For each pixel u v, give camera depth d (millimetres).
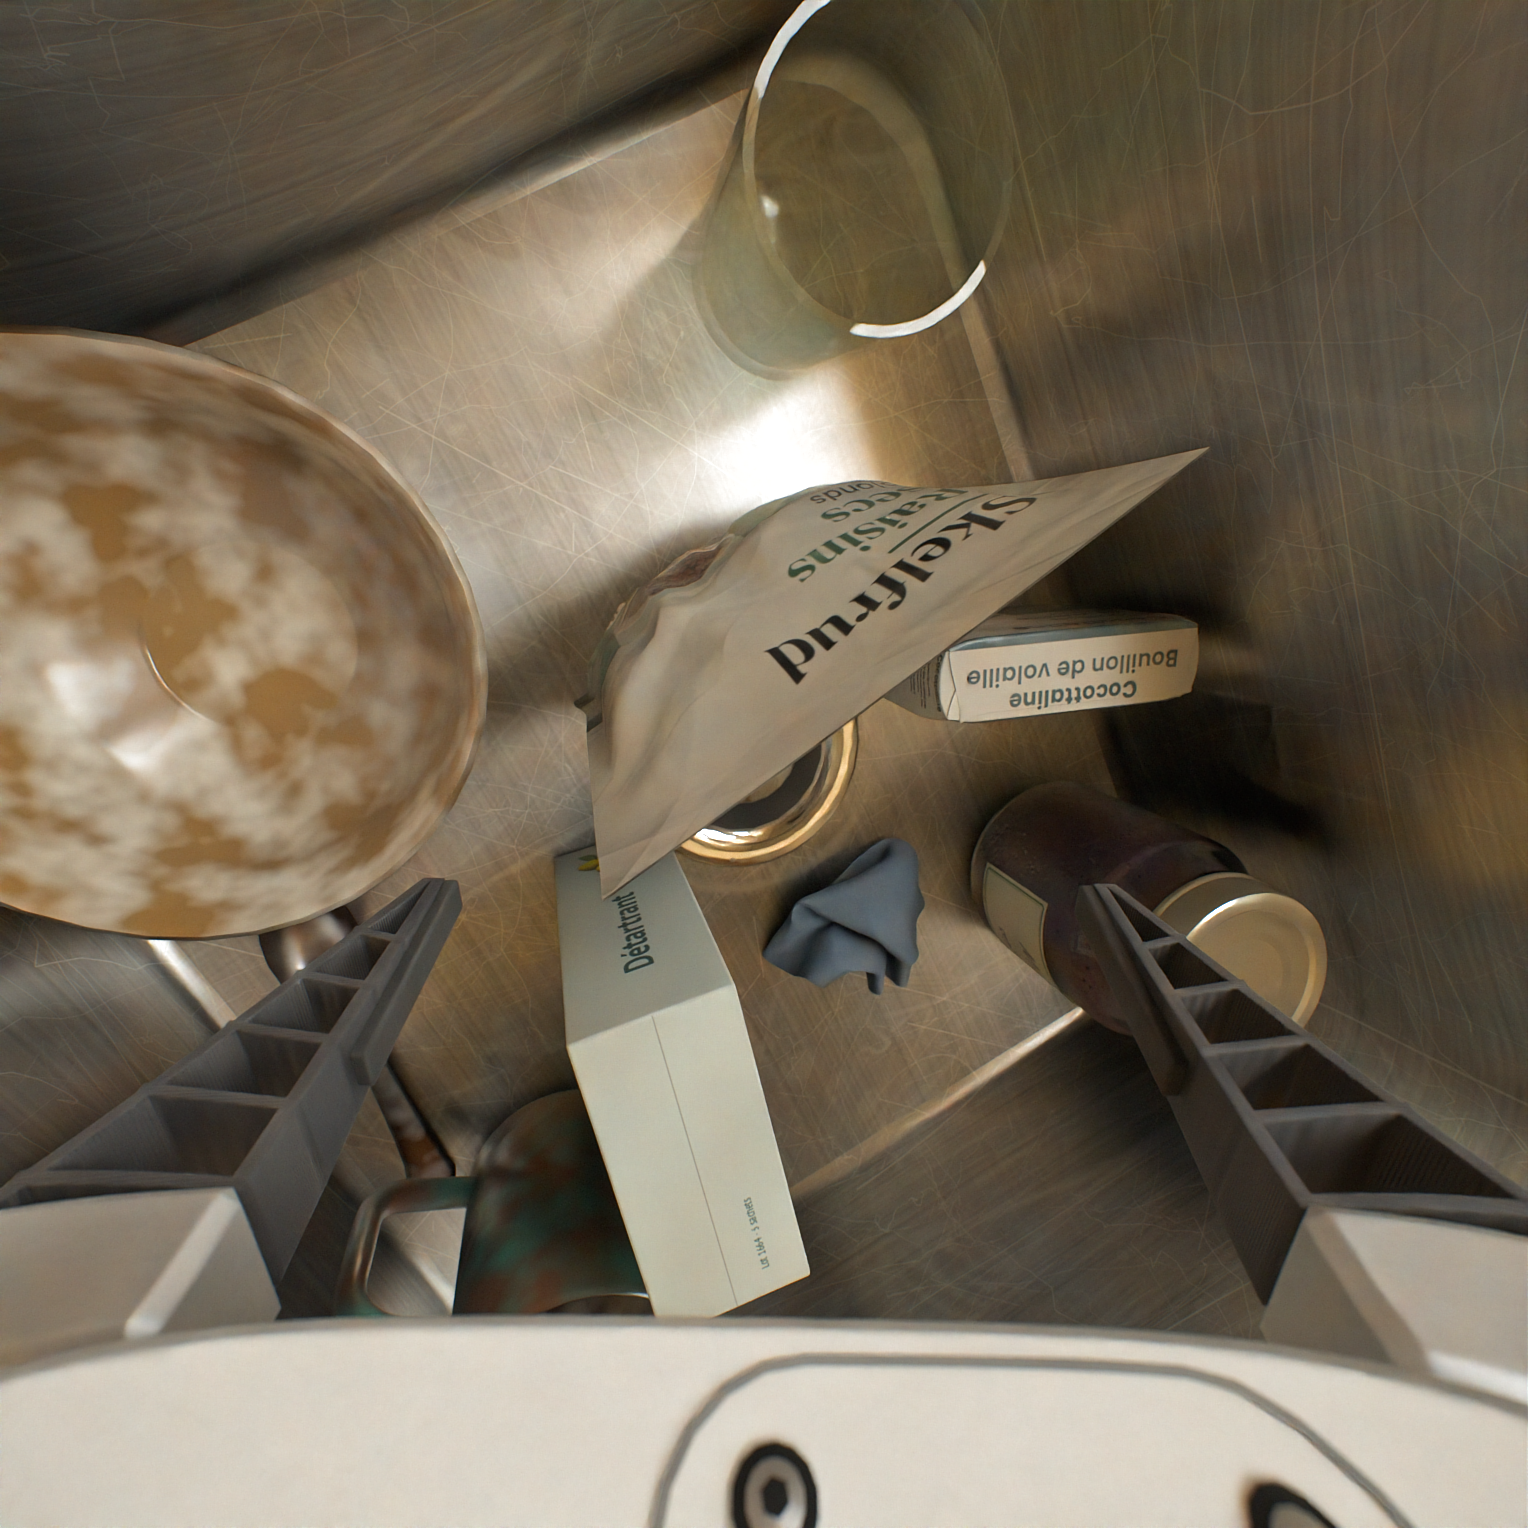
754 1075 205
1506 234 172
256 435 227
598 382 272
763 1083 350
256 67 178
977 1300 302
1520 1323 70
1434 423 191
